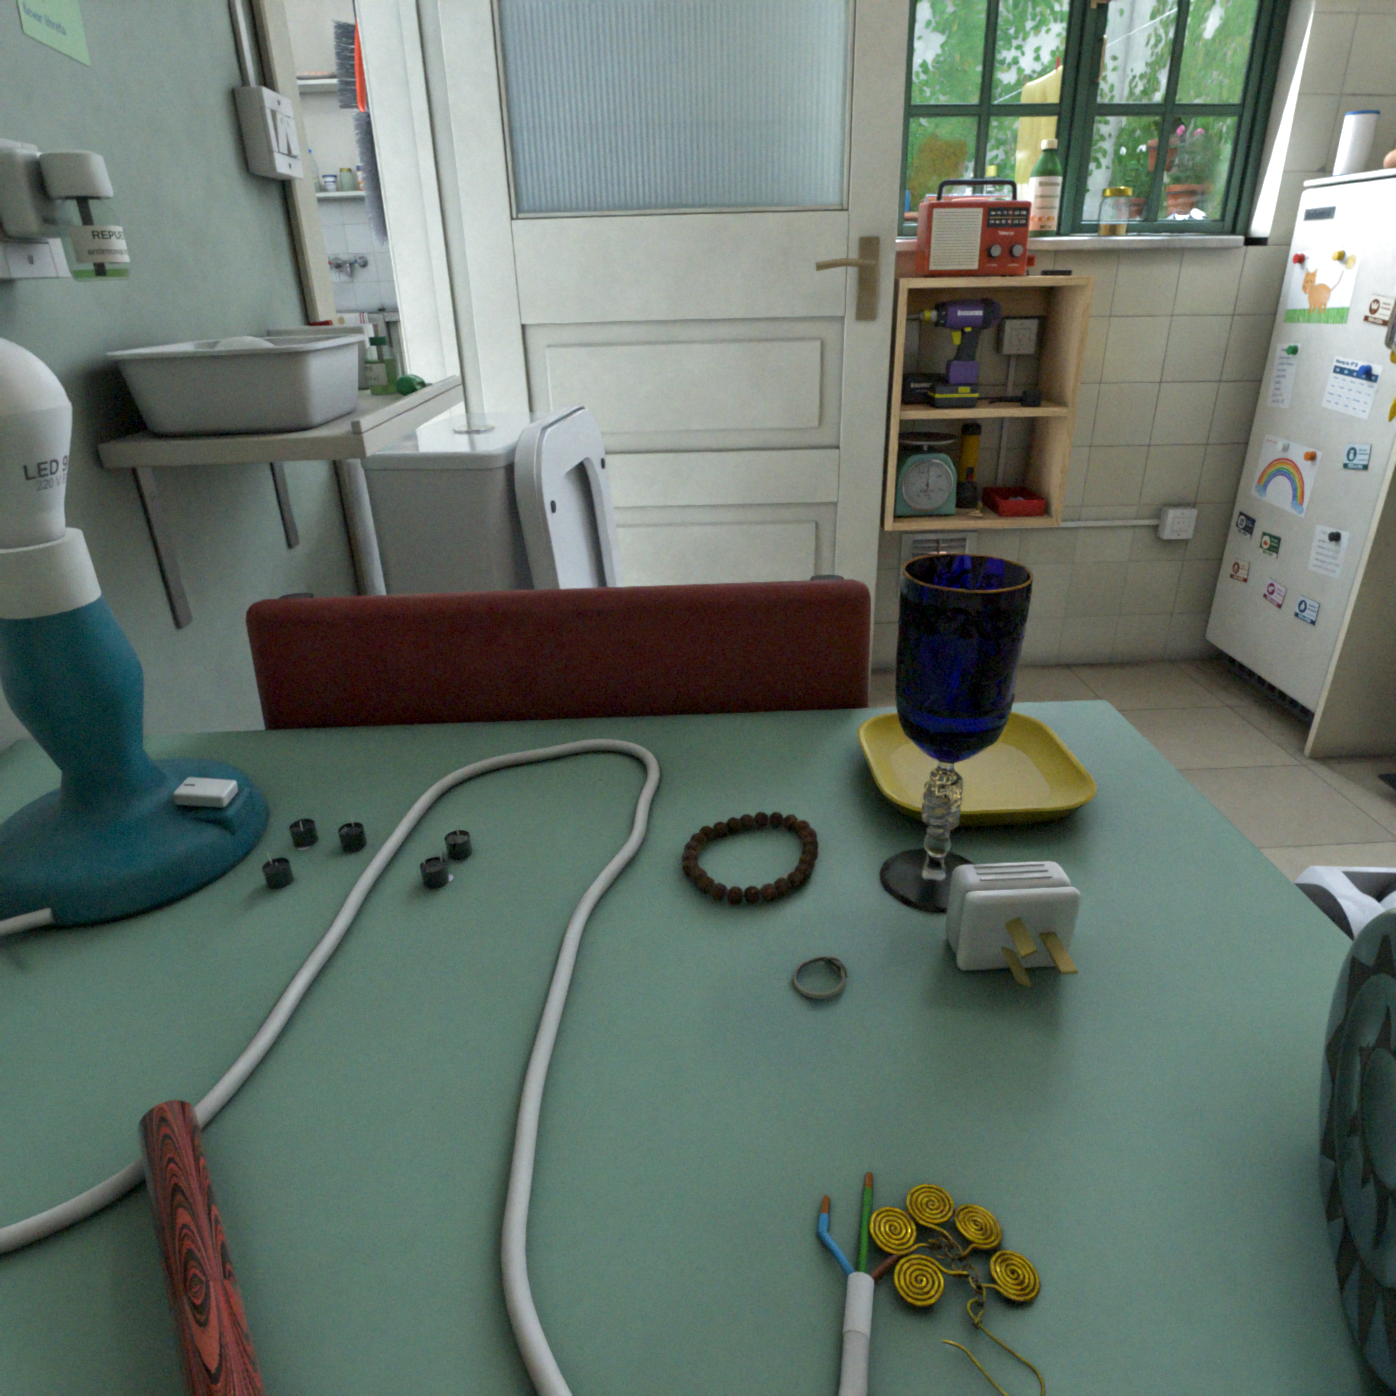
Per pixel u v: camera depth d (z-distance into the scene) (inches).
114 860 15.31
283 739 21.29
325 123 190.45
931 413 78.28
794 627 21.76
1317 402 75.74
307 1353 8.89
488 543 44.85
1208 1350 8.69
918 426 86.65
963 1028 12.64
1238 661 92.34
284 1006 12.98
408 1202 10.40
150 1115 10.62
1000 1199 10.26
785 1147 10.97
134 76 27.81
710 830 16.89
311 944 14.59
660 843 17.01
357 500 45.39
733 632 21.75
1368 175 68.78
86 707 15.02
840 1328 9.02
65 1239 10.00
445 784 18.79
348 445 25.86
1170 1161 10.62
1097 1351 8.73
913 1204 10.07
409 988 13.63
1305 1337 8.75
